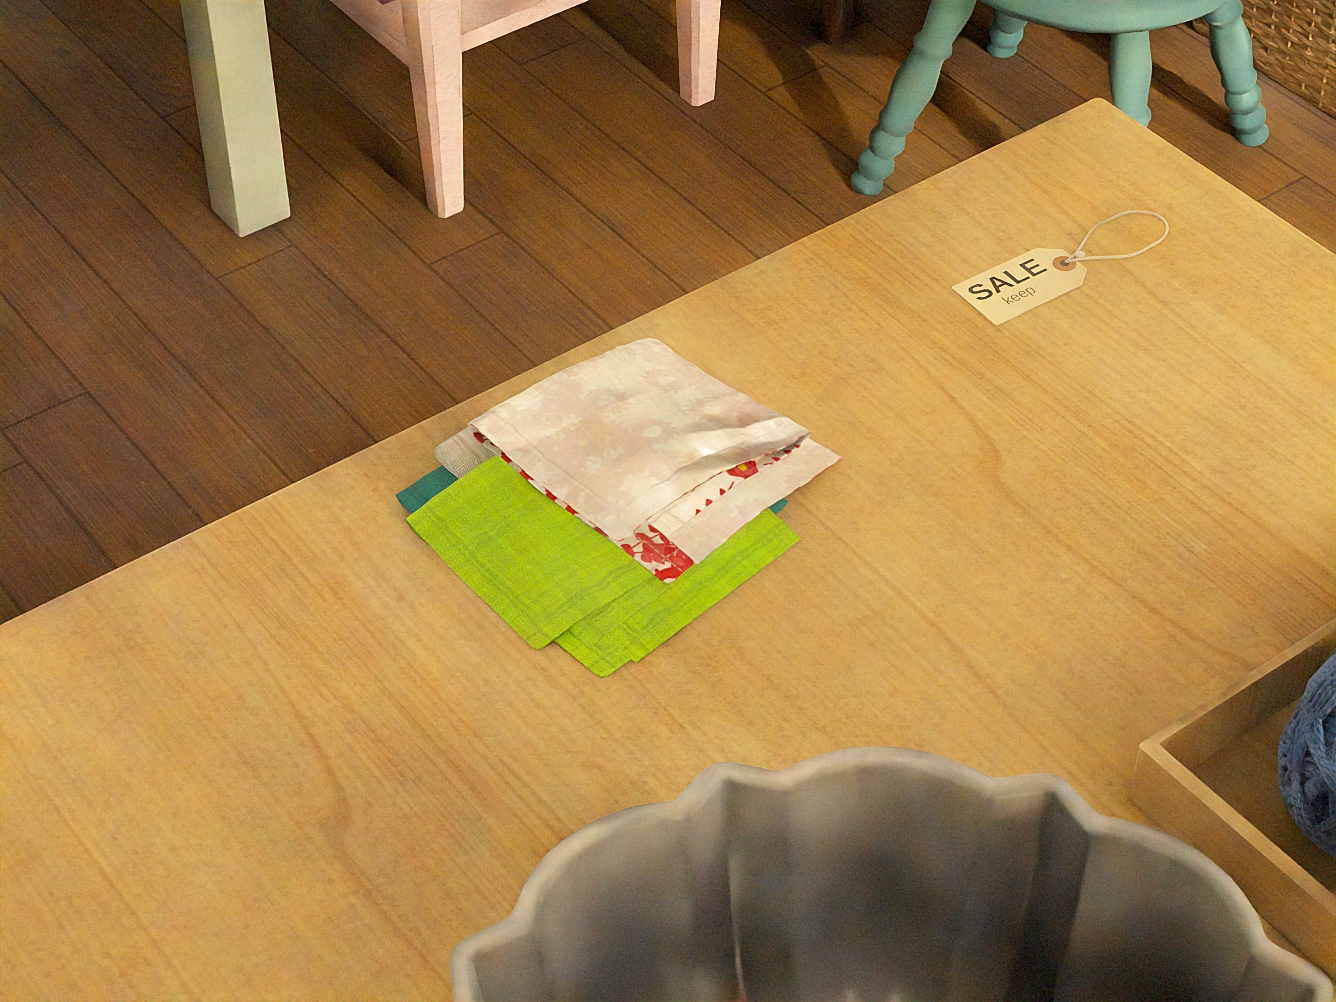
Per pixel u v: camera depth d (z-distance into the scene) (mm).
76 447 2158
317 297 2300
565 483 977
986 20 2619
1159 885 759
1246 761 895
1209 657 936
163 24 2611
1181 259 1101
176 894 858
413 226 2374
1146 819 882
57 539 2080
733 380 1044
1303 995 721
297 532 981
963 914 796
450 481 992
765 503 978
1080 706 919
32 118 2495
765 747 905
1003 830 777
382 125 2487
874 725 912
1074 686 925
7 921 850
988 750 904
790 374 1047
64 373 2226
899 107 2346
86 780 893
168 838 875
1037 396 1038
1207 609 953
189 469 2139
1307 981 718
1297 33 2481
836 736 908
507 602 950
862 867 800
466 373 2227
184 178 2426
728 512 972
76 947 842
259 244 2355
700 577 958
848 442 1018
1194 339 1063
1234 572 967
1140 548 976
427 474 995
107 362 2236
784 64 2562
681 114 2501
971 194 1133
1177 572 967
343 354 2245
